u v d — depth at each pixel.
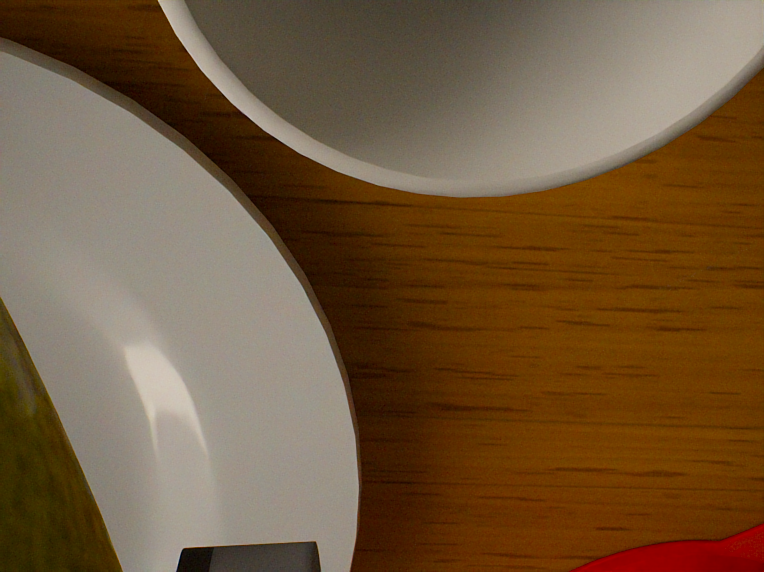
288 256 0.322
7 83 0.298
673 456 0.378
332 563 0.351
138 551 0.354
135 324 0.327
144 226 0.316
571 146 0.223
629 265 0.357
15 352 0.099
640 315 0.362
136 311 0.325
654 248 0.356
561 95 0.232
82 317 0.330
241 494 0.344
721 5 0.227
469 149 0.224
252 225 0.317
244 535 0.348
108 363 0.336
